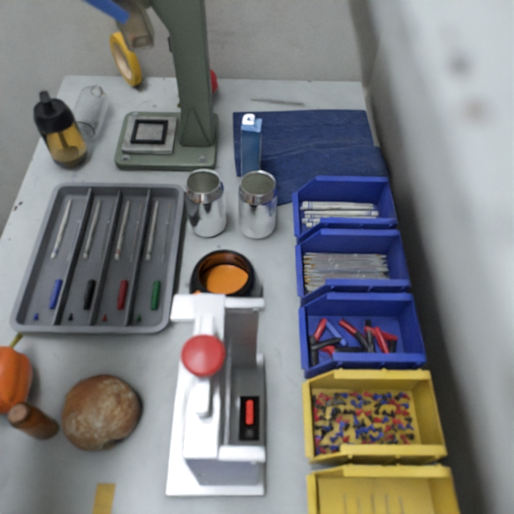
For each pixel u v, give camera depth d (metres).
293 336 0.702
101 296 0.727
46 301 0.720
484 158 0.098
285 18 0.968
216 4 0.944
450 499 0.524
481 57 0.119
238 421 0.614
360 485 0.585
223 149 0.926
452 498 0.519
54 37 1.004
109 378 0.614
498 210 0.090
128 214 0.822
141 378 0.659
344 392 0.651
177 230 0.772
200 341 0.423
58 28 0.987
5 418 0.624
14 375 0.594
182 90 0.798
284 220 0.828
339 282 0.670
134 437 0.614
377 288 0.676
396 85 0.143
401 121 0.859
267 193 0.710
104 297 0.727
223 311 0.485
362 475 0.526
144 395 0.646
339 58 1.046
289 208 0.844
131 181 0.872
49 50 1.030
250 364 0.647
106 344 0.687
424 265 0.736
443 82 0.112
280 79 1.092
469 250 0.094
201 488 0.567
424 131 0.119
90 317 0.681
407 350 0.674
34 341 0.687
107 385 0.598
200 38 0.718
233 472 0.473
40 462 0.594
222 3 0.942
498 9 0.133
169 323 0.709
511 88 0.112
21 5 0.946
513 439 0.077
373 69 1.066
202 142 0.893
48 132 0.797
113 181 0.871
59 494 0.574
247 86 1.043
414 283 0.780
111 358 0.675
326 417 0.631
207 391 0.417
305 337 0.664
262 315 0.720
